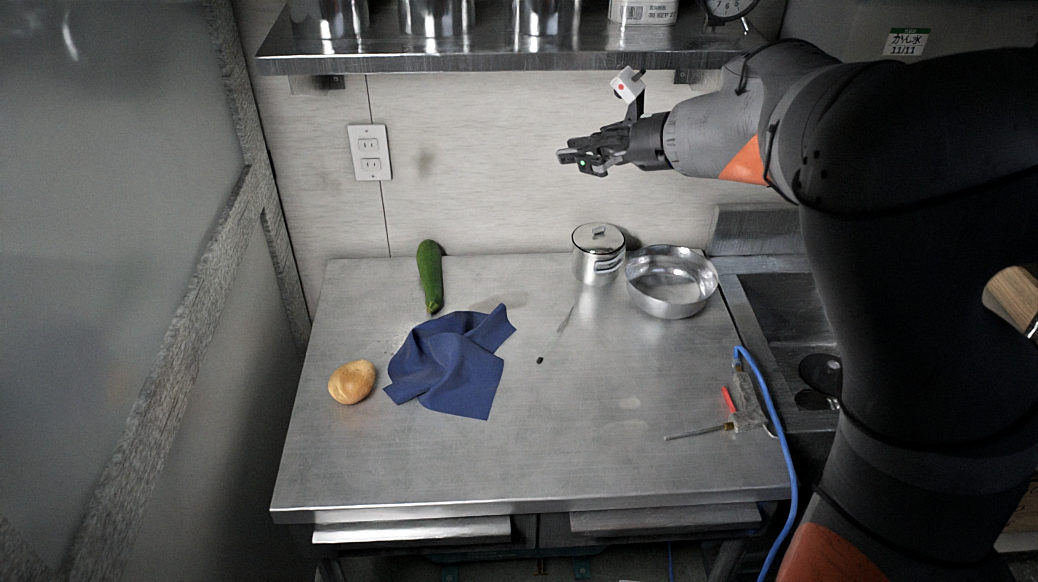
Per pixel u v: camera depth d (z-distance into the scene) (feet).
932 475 1.532
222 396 3.498
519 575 5.795
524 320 4.373
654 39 3.313
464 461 3.562
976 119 1.196
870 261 1.332
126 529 2.434
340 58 3.136
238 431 3.708
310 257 4.855
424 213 4.676
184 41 3.156
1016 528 5.537
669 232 4.910
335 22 3.219
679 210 4.791
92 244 2.357
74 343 2.233
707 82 3.812
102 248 2.421
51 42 2.143
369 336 4.246
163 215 2.906
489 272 4.731
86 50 2.343
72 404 2.209
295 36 3.289
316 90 3.706
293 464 3.530
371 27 3.387
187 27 3.192
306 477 3.473
